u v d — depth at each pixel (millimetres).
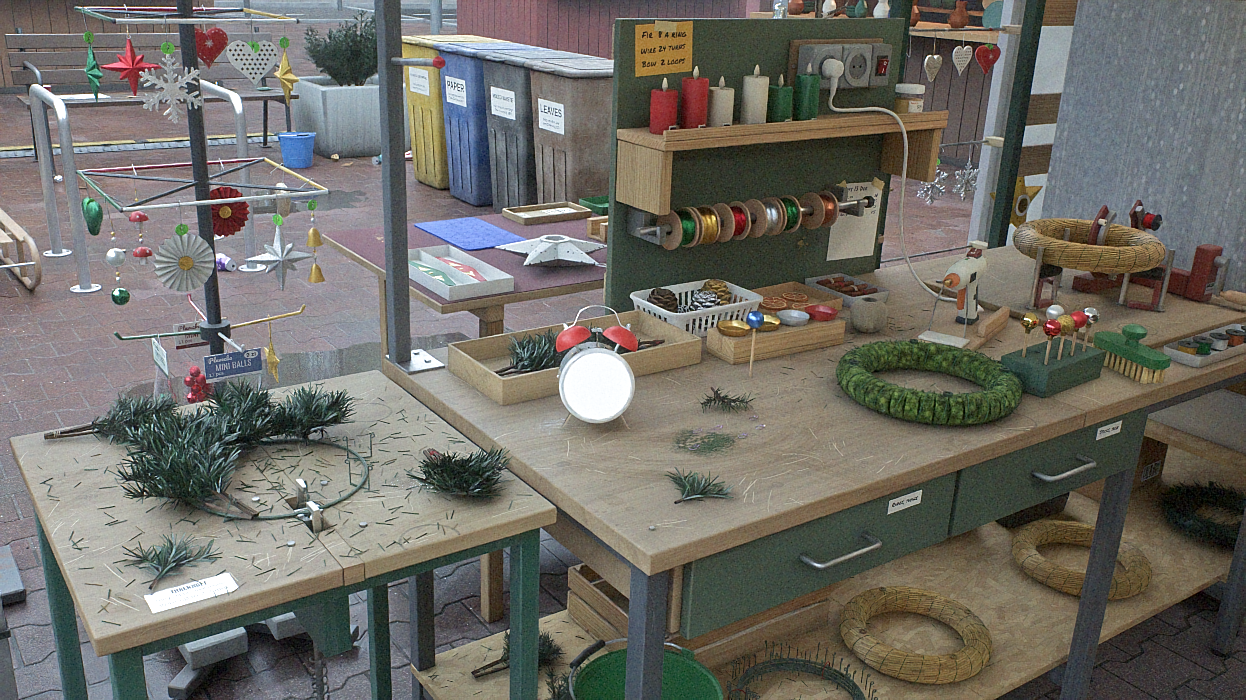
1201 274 2352
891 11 2827
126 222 5962
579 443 1611
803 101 2127
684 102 1994
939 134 2329
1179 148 2524
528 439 1617
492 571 2526
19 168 7174
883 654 2123
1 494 3068
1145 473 3098
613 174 2055
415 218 6303
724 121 2035
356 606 2615
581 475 1513
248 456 1531
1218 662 2537
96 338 4259
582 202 3053
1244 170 2416
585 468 1534
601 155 5684
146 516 1363
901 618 2323
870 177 2450
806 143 2308
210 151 7996
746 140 2015
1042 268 2248
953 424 1712
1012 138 3232
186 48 2060
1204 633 2646
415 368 1855
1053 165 2792
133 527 1337
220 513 1369
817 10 2665
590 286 2402
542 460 1553
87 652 2413
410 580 2046
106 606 1179
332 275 5174
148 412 1614
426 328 4518
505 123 6127
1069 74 2715
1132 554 2517
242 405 1550
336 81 8359
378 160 7753
